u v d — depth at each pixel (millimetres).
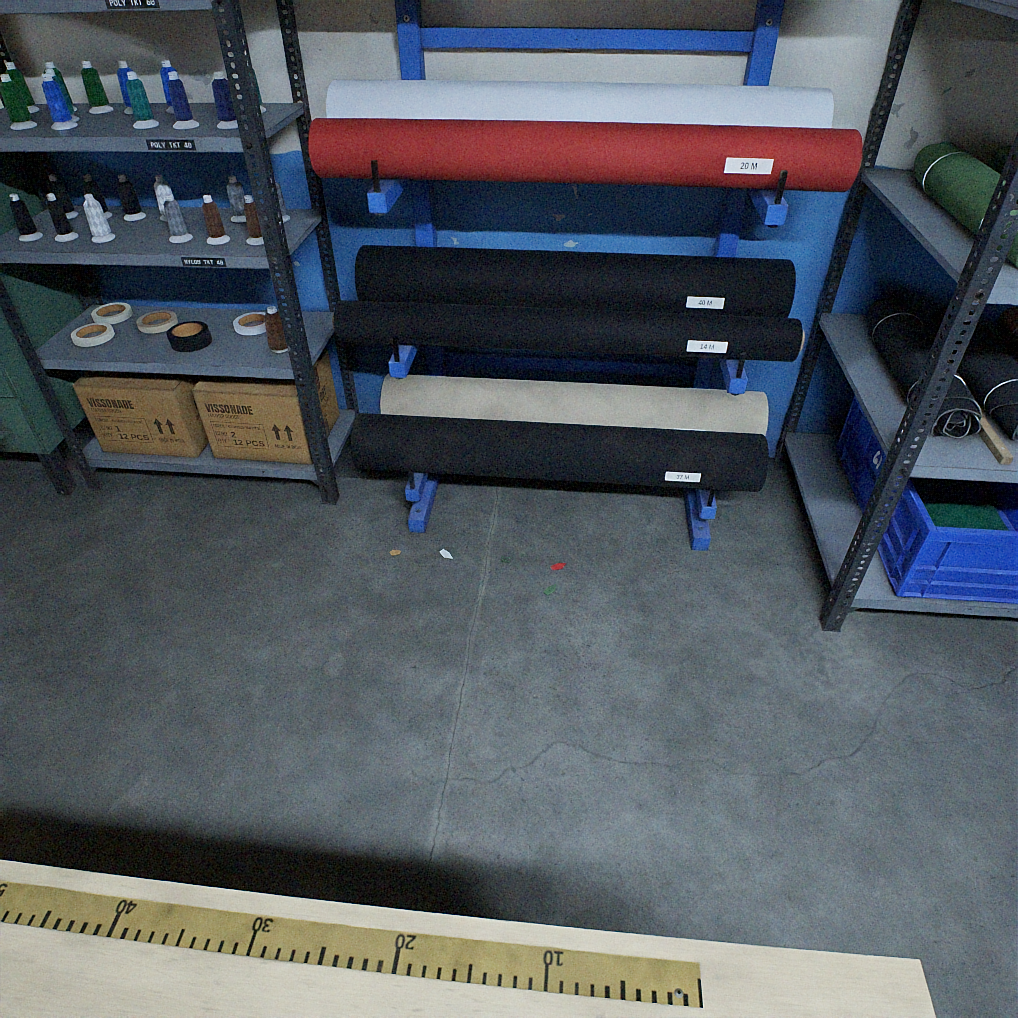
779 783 1465
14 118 1575
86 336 2011
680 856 1355
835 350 1805
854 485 1997
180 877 1327
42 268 2010
